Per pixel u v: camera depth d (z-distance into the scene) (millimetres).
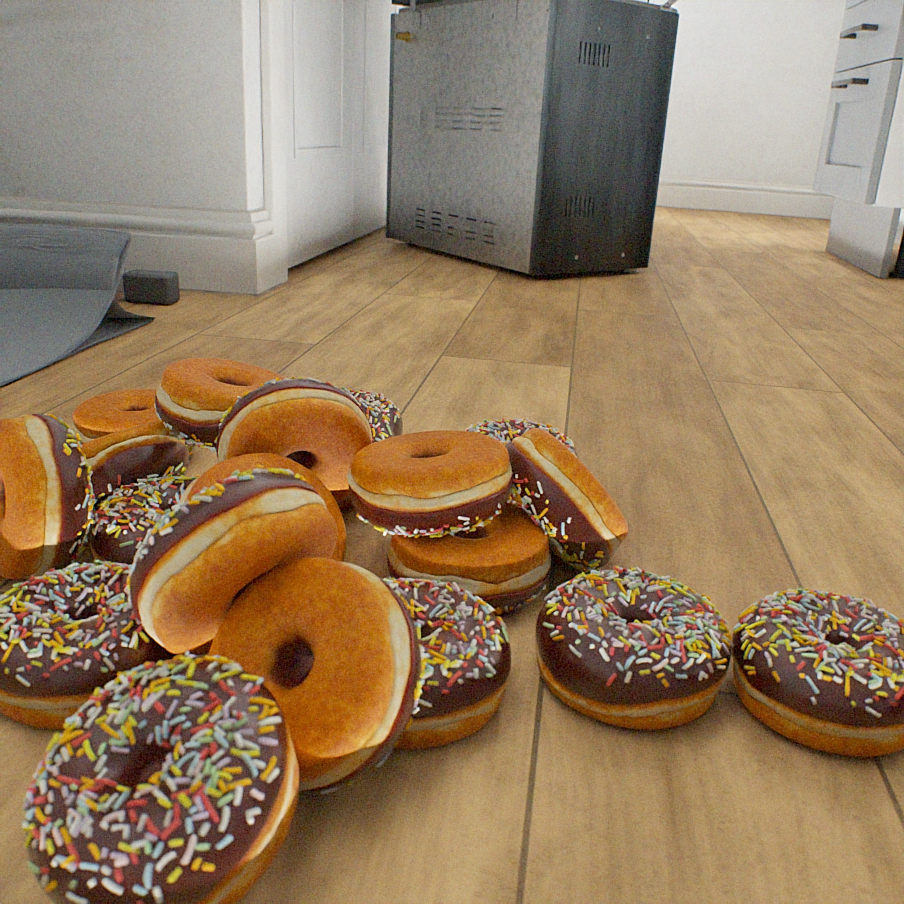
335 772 306
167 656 368
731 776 348
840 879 299
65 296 962
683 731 374
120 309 980
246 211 1203
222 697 281
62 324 931
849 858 309
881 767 356
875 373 997
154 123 1179
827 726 352
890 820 327
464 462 443
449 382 867
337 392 491
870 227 1835
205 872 245
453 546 447
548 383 882
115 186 1221
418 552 443
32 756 337
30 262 981
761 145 3131
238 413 474
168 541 326
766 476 667
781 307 1370
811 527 582
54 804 262
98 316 939
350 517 561
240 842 251
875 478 675
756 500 621
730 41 3021
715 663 370
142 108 1174
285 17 1263
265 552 334
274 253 1279
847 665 357
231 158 1180
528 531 469
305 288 1308
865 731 349
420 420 752
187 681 286
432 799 329
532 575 451
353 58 1638
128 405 638
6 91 1194
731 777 348
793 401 868
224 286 1233
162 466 511
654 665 361
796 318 1290
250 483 342
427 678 344
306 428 474
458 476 437
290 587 339
